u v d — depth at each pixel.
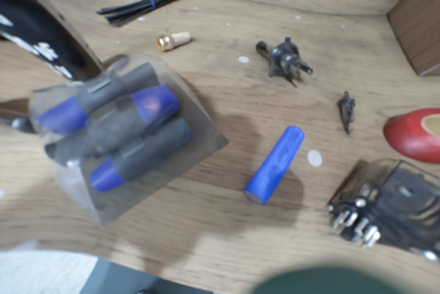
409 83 0.194
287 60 0.147
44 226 0.101
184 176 0.125
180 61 0.181
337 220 0.099
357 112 0.166
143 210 0.112
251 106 0.156
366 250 0.106
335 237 0.109
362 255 0.104
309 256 0.103
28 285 0.707
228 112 0.151
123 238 0.101
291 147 0.119
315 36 0.237
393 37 0.242
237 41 0.206
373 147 0.147
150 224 0.108
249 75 0.175
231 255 0.103
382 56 0.221
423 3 0.232
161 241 0.103
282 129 0.147
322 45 0.226
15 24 0.109
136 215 0.110
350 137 0.150
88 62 0.138
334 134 0.150
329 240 0.108
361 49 0.229
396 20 0.252
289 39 0.143
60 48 0.121
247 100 0.159
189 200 0.118
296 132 0.125
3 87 0.152
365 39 0.242
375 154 0.143
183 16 0.240
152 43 0.200
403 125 0.140
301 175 0.130
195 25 0.225
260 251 0.104
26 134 0.131
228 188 0.123
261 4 0.281
